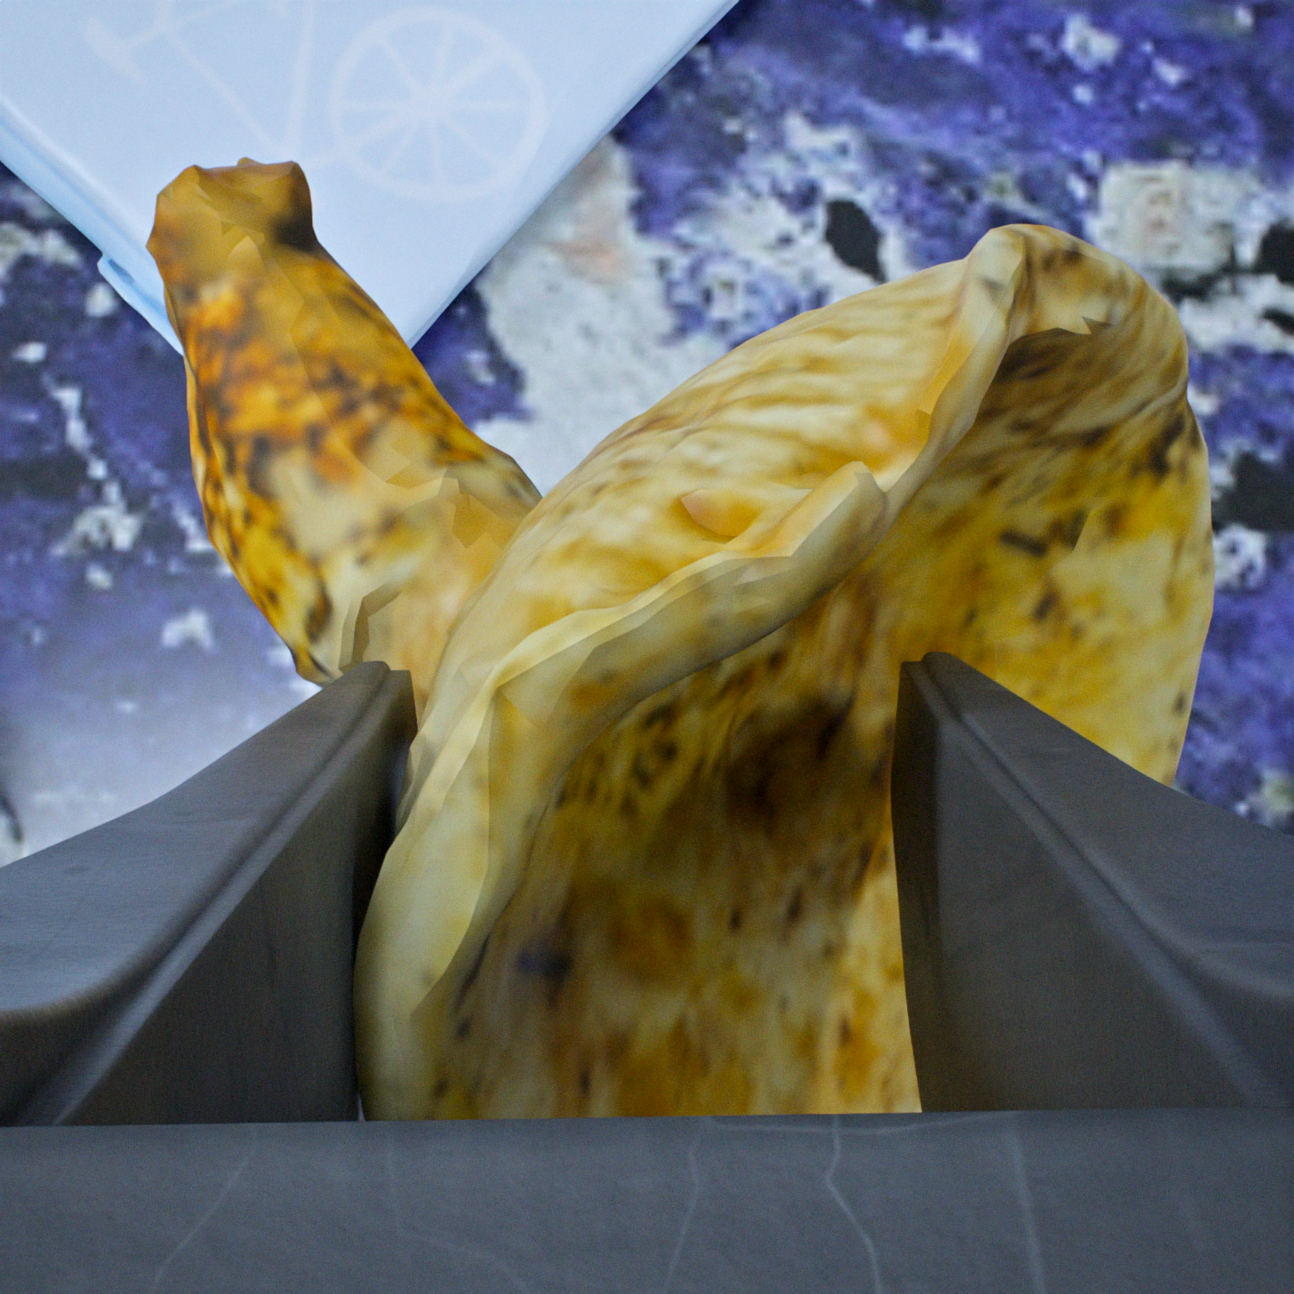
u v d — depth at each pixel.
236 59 0.374
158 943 0.089
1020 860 0.108
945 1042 0.133
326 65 0.374
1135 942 0.089
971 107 0.383
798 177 0.381
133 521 0.369
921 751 0.137
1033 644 0.162
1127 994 0.089
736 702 0.145
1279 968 0.080
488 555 0.153
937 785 0.131
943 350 0.130
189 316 0.158
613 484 0.133
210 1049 0.092
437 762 0.121
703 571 0.121
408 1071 0.125
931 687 0.138
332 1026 0.119
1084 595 0.161
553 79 0.373
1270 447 0.369
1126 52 0.385
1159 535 0.162
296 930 0.109
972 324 0.130
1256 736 0.358
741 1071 0.150
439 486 0.153
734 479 0.129
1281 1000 0.074
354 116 0.373
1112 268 0.141
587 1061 0.139
